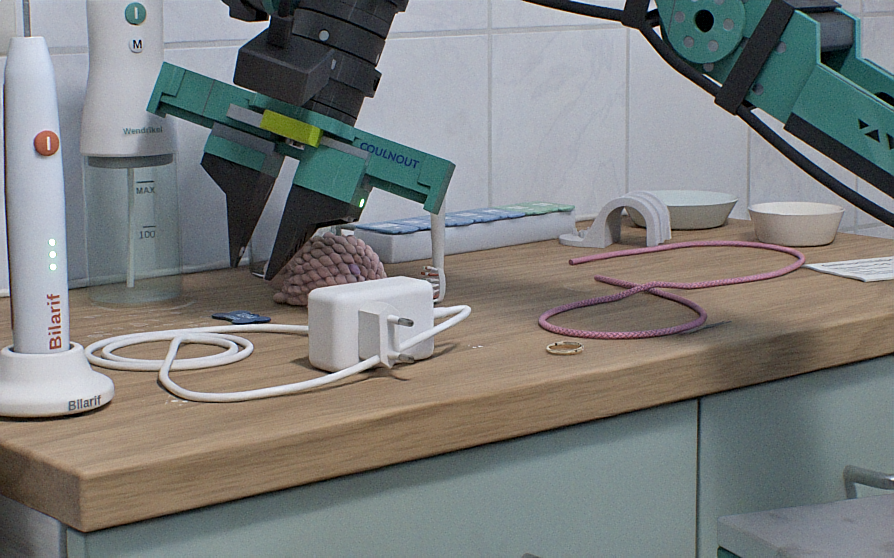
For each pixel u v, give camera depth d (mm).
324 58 1072
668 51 1003
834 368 1168
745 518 1009
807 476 1163
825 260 1369
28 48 910
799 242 1425
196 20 1332
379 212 1457
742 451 1122
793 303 1205
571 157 1577
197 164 1348
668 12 1005
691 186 1673
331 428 913
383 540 955
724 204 1514
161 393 975
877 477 1166
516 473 1008
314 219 1137
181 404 951
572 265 1357
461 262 1375
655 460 1075
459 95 1493
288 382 998
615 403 1034
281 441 895
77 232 1294
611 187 1611
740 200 1716
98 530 853
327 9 1130
